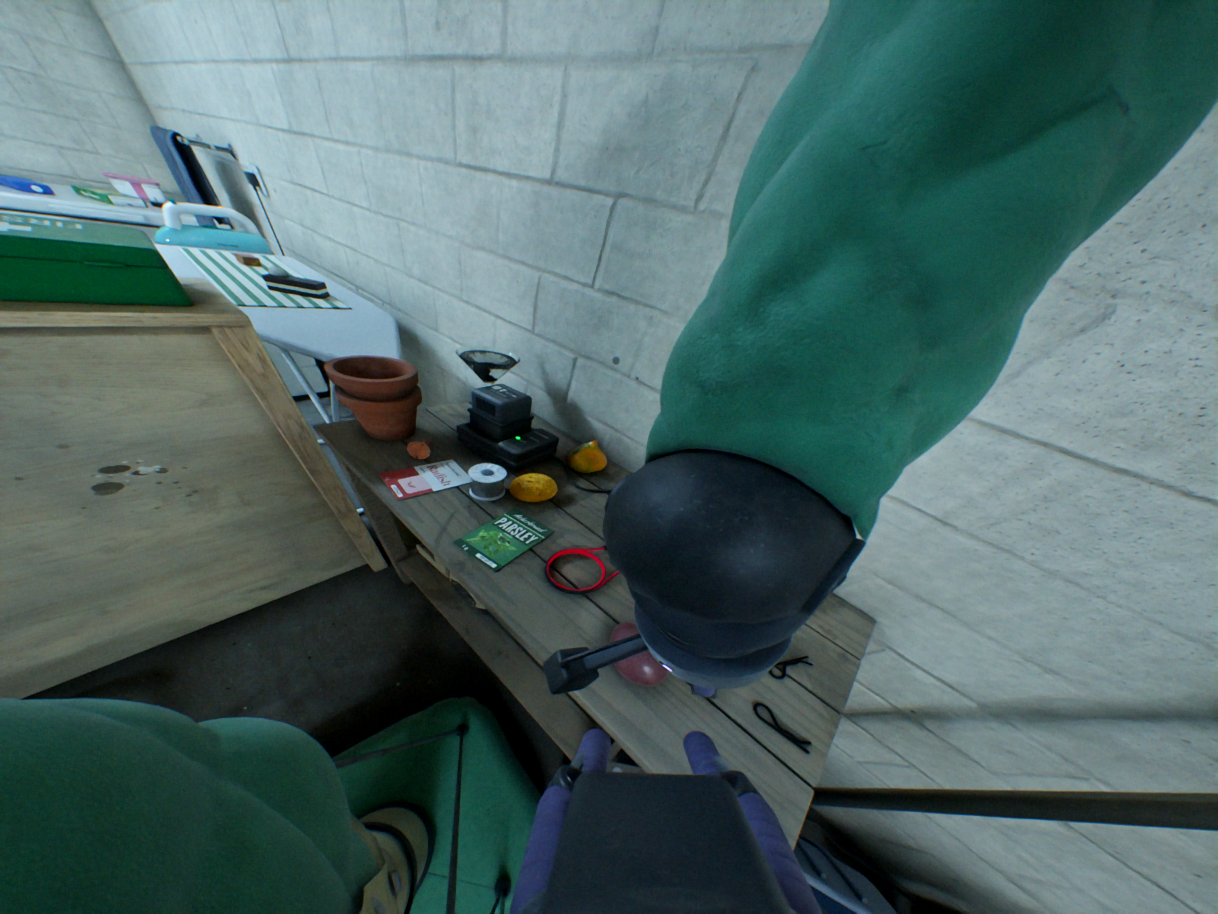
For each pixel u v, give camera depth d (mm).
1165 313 236
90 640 738
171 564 722
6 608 595
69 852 52
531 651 369
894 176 57
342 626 1000
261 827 92
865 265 60
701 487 89
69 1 1291
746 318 75
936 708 504
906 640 480
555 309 588
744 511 82
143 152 1608
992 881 606
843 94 62
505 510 516
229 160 1213
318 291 879
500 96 461
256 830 90
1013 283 57
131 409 502
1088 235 63
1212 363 234
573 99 405
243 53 810
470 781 673
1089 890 493
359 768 656
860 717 611
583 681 193
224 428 595
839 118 62
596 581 446
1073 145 50
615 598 431
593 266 500
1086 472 295
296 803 115
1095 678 364
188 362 502
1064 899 528
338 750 788
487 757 707
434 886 563
